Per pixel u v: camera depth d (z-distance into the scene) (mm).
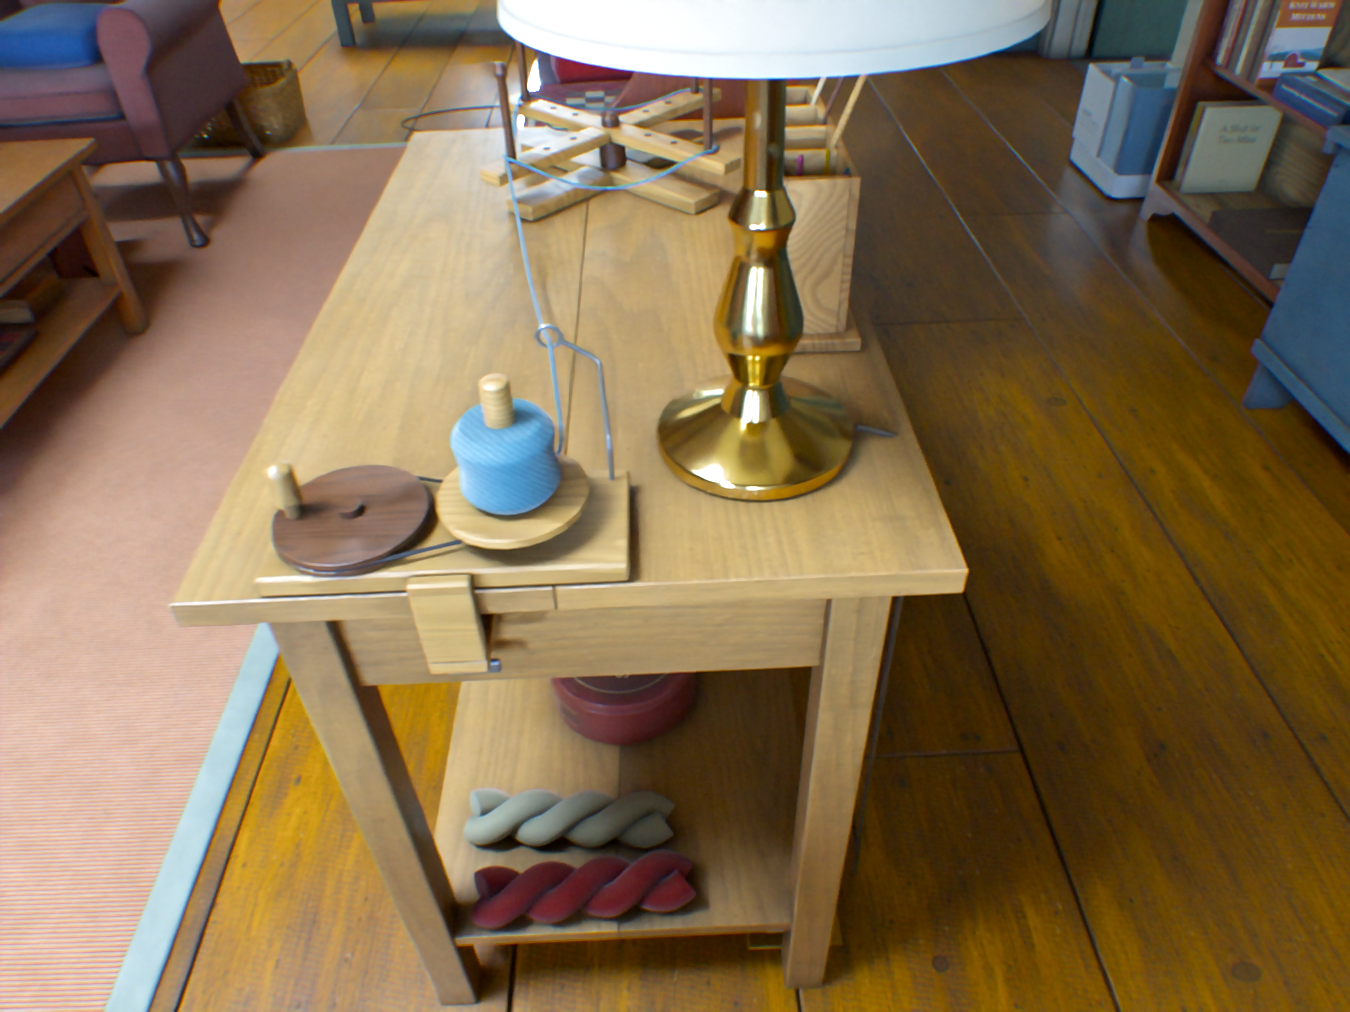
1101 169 2836
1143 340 2187
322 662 694
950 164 3059
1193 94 2483
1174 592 1567
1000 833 1242
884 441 714
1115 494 1765
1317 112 2020
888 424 730
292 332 2312
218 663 1497
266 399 2084
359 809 821
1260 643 1476
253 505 676
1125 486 1782
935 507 653
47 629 1563
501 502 581
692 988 1100
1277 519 1698
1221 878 1182
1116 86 2738
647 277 932
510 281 934
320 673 702
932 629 1519
